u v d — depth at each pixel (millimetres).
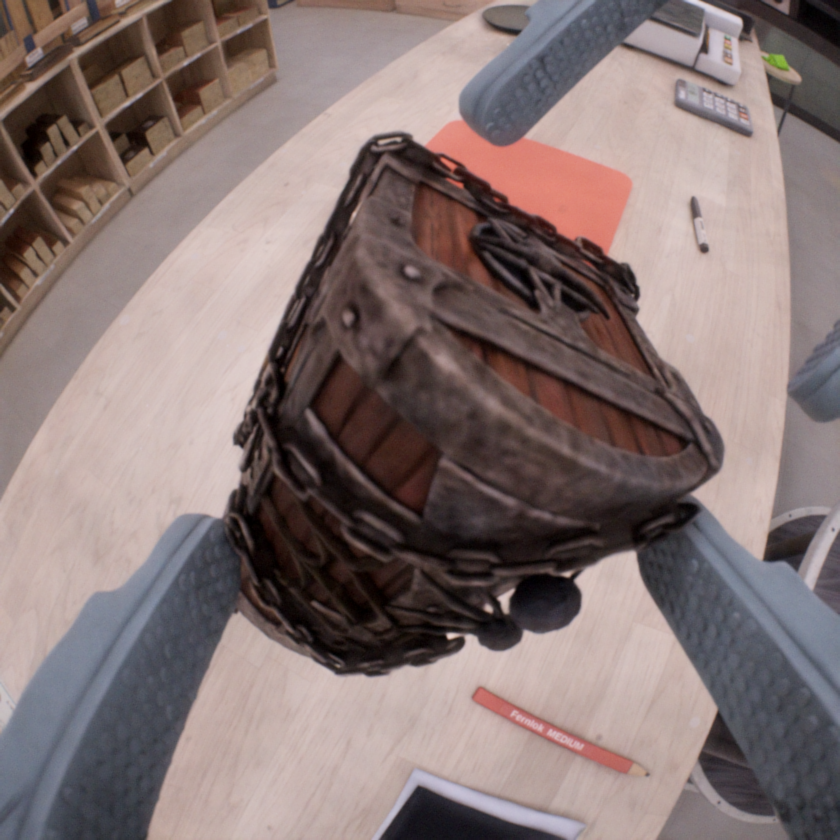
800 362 1634
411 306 59
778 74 1663
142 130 1760
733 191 650
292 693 324
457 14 2851
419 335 60
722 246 584
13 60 1017
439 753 310
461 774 302
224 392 443
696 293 538
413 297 61
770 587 66
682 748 311
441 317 67
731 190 651
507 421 60
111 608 60
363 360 63
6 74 1028
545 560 71
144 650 57
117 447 406
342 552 87
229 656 332
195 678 71
